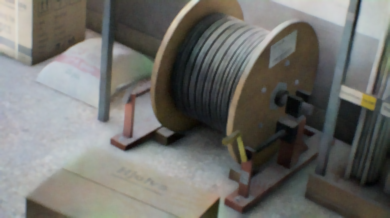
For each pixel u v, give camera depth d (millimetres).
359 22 3227
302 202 3043
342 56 2798
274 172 3142
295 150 3144
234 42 3058
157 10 3848
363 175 3099
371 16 3187
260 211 2967
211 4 3186
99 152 1828
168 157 3212
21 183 2966
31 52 3713
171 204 1685
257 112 3033
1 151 3130
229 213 2938
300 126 3098
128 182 1737
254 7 3507
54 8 3735
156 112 3162
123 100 3158
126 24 4000
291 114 3061
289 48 3048
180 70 3106
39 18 3674
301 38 3098
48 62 3801
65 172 1743
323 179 2992
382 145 3063
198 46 3077
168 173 3117
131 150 3229
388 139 3084
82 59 3571
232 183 3103
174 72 3120
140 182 1742
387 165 3264
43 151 3159
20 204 2860
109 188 1712
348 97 2844
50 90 3576
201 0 3120
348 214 2972
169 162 3183
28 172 3030
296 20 3028
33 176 3011
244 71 2876
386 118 3007
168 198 1702
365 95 2801
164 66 3084
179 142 3316
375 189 3108
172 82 3138
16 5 3658
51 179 1718
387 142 3089
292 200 3047
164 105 3184
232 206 2958
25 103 3458
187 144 3309
